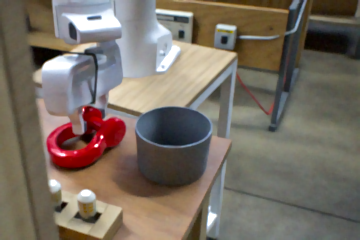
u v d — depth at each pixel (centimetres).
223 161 75.3
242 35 204.6
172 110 74.4
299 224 174.0
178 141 77.0
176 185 69.8
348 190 187.3
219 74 123.3
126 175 72.2
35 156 23.7
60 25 71.7
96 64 73.5
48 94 70.1
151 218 64.5
